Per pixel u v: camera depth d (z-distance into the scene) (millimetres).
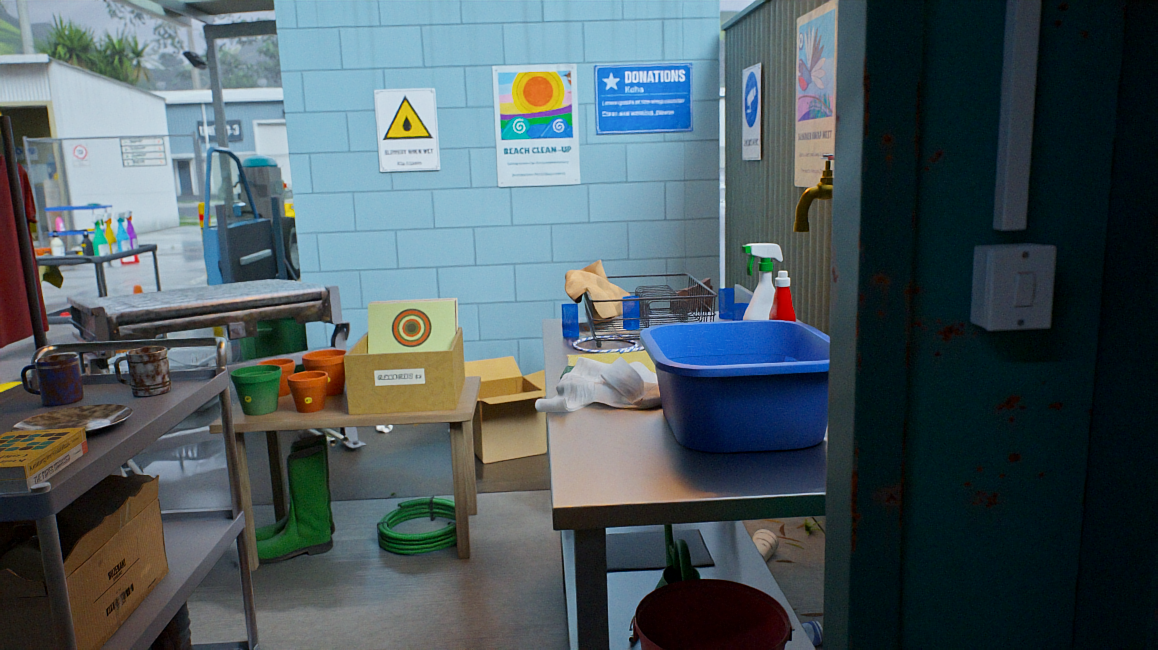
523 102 4217
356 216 4281
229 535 1919
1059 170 755
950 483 807
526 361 4474
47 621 1355
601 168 4305
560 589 2634
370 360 2711
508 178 4284
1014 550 824
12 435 1432
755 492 1170
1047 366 790
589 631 1212
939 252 763
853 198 750
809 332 1502
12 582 1332
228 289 4057
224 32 8852
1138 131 726
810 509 1163
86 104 17052
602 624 1211
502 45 4165
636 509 1149
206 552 1850
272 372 2760
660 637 1609
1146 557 739
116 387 1910
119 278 10982
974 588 829
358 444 3983
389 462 3816
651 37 4198
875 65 711
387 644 2364
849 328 774
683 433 1350
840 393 805
